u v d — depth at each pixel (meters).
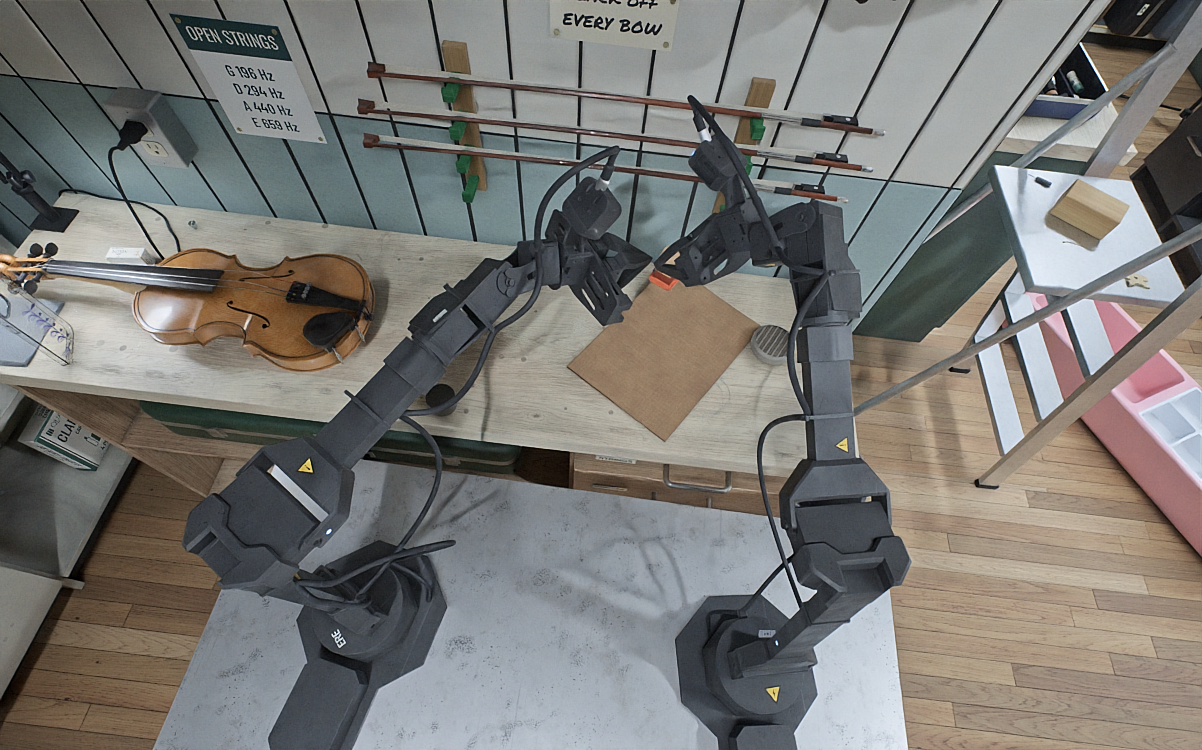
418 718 0.822
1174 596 1.718
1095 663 1.614
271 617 0.874
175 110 0.932
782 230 0.575
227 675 0.834
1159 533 1.812
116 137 0.993
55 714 1.417
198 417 1.182
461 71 0.804
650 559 0.949
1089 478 1.891
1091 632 1.654
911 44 0.726
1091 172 1.314
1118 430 1.870
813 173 0.911
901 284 1.859
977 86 0.763
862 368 2.049
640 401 0.957
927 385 2.030
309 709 0.774
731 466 0.937
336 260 0.971
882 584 0.530
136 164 1.044
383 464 1.001
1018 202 1.225
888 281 1.104
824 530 0.547
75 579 1.568
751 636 0.824
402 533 0.946
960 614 1.657
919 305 1.939
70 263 0.906
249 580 0.482
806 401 0.544
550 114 0.866
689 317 1.045
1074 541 1.783
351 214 1.099
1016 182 1.255
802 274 0.587
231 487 0.521
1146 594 1.716
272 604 0.883
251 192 1.076
